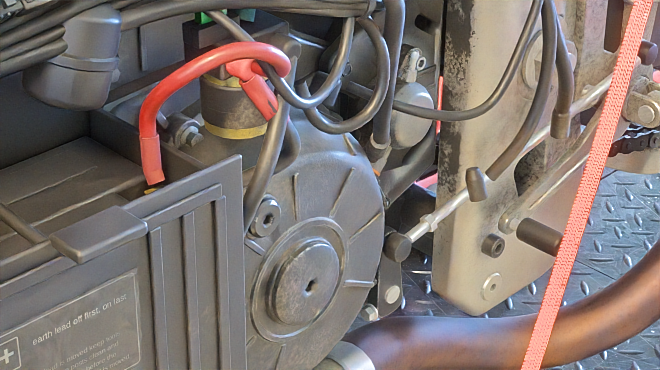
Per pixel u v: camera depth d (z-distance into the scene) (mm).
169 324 607
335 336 829
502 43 879
